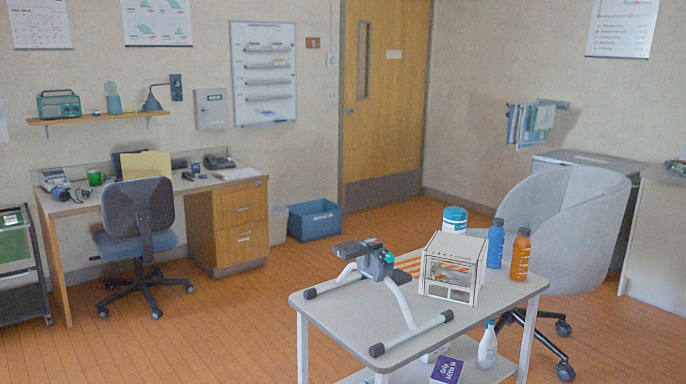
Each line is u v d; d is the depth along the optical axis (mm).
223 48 3657
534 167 3746
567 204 2788
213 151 3790
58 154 3162
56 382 2462
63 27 3003
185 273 3599
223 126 3729
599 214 2252
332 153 4543
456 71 4840
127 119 3367
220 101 3664
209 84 3660
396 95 4846
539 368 2621
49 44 2981
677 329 2994
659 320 3088
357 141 4684
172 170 3523
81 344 2764
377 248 1683
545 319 3080
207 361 2637
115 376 2512
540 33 4091
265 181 3485
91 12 3077
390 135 4932
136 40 3274
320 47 4175
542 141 4104
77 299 3228
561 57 3986
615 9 3604
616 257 3491
